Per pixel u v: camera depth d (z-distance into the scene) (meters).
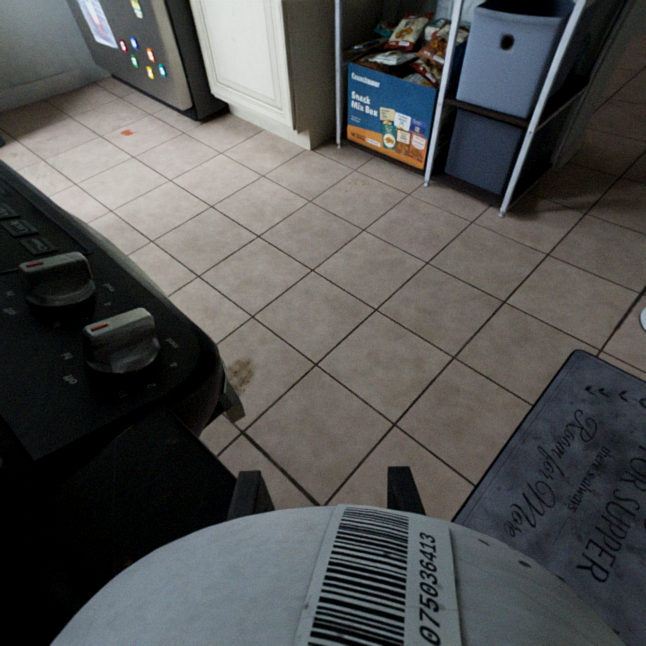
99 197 2.007
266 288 1.605
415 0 1.964
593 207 1.798
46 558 0.220
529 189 1.858
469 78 1.571
